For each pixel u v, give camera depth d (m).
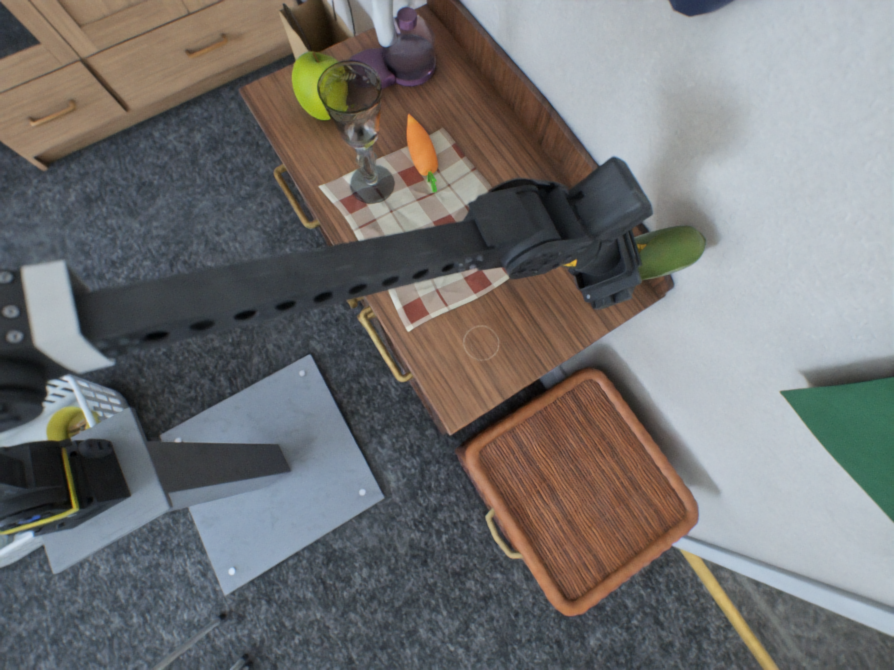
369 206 0.716
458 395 0.637
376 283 0.331
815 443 0.582
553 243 0.368
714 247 0.558
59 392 1.326
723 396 0.698
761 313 0.548
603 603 1.279
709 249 0.567
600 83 0.581
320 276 0.304
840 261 0.431
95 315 0.251
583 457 0.856
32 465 0.479
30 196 1.599
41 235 1.558
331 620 1.254
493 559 1.305
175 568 1.282
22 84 1.353
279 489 1.333
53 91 1.411
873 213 0.385
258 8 1.537
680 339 0.718
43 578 1.268
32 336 0.229
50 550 0.625
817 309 0.479
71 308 0.238
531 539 0.815
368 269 0.318
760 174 0.456
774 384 0.591
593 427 0.872
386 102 0.773
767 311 0.538
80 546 0.627
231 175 1.639
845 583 0.677
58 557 0.623
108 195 1.606
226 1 1.464
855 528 0.599
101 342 0.251
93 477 0.600
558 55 0.622
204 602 1.260
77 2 1.263
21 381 0.230
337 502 1.326
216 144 1.674
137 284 0.264
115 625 1.240
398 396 1.429
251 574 1.270
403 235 0.339
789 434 0.615
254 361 1.451
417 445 1.389
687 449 0.886
